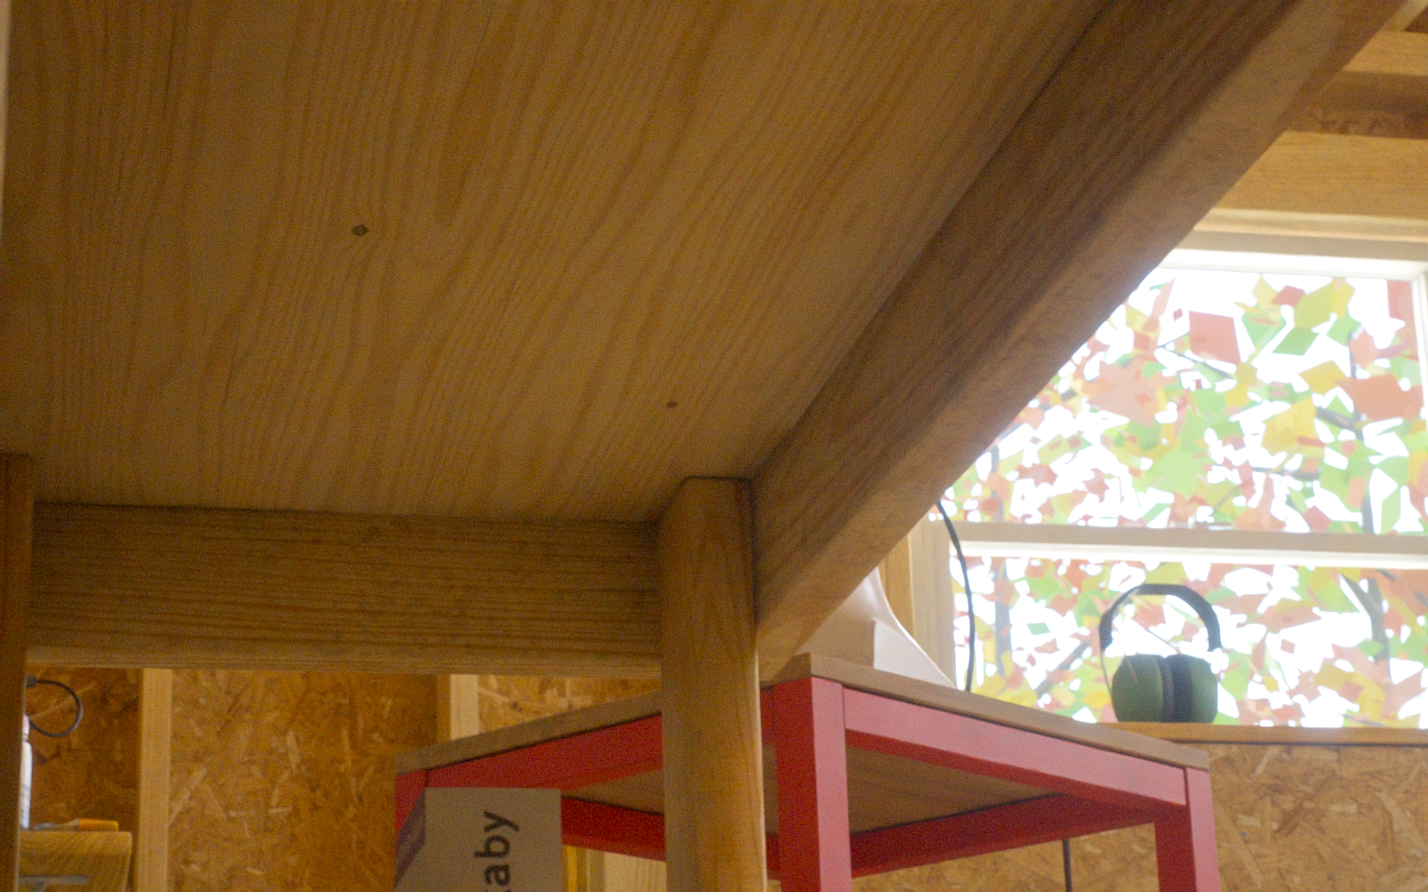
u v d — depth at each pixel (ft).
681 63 4.041
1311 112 16.209
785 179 4.418
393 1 3.844
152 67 4.001
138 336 4.939
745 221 4.563
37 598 5.690
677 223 4.562
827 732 6.332
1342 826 10.706
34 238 4.537
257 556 5.803
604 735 6.699
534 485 5.755
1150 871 10.505
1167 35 3.663
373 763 14.042
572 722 6.766
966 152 4.348
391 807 13.994
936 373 4.571
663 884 10.172
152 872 13.218
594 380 5.209
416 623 5.827
